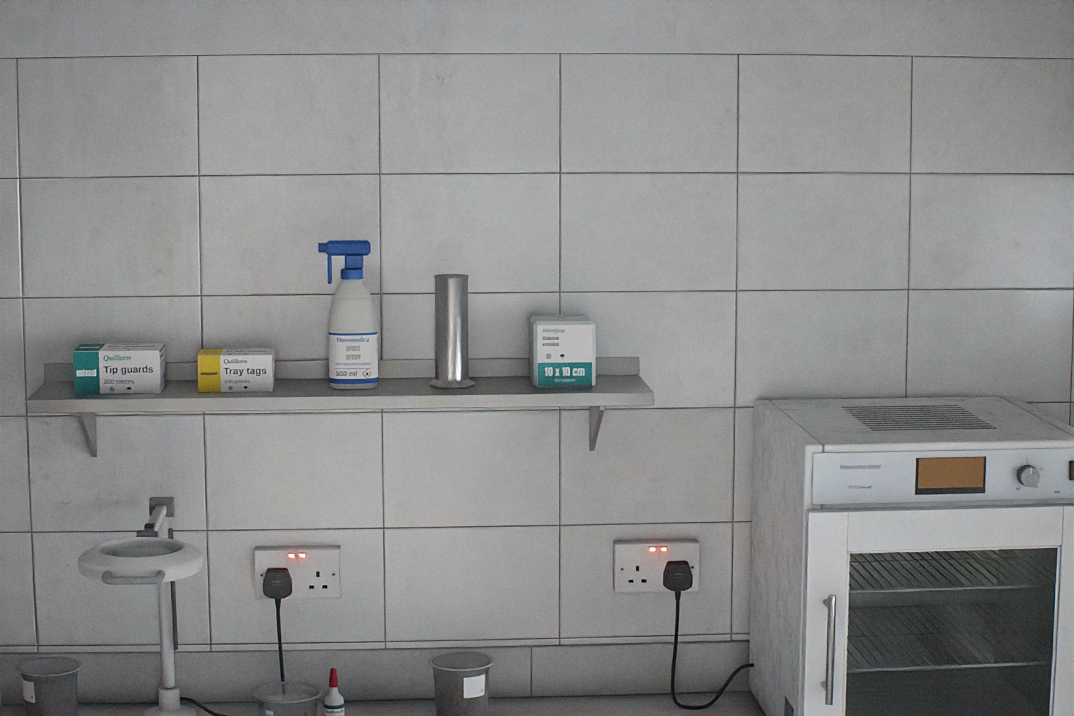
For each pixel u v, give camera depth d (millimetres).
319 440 3535
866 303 3582
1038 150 3569
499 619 3606
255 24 3428
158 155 3445
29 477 3504
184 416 3510
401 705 3563
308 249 3488
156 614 3554
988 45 3536
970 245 3582
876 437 3182
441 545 3578
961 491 3148
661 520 3605
